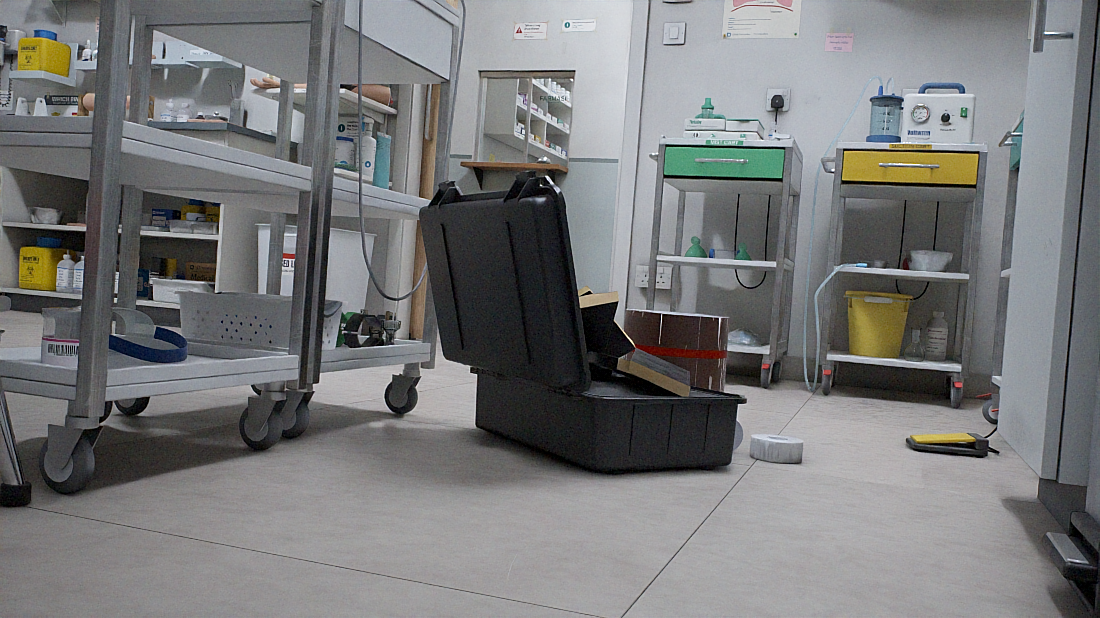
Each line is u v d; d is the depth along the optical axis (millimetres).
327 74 1504
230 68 4539
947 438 2038
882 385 3566
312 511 1152
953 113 3194
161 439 1536
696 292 3804
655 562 1043
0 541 945
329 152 1580
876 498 1491
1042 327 1244
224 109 4550
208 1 1505
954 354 3395
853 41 3610
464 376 2897
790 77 3686
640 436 1537
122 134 1119
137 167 1296
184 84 4627
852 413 2676
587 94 5524
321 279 1587
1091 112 1150
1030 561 1170
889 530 1279
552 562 1014
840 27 3625
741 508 1346
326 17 1489
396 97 4247
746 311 3739
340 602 844
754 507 1359
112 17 1093
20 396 1868
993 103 3451
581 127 5536
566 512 1244
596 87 5507
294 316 1498
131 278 1718
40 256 4307
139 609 791
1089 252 1150
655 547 1105
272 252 2125
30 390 1135
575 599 899
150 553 943
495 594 897
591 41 5517
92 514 1067
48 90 4908
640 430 1536
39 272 4312
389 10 1734
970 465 1894
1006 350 1582
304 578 902
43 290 4322
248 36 1717
